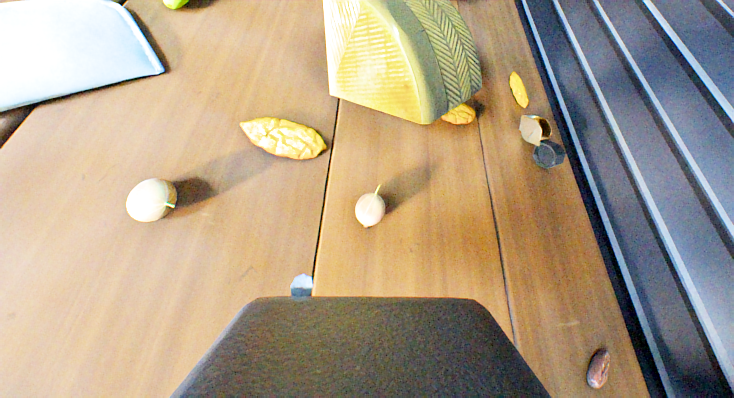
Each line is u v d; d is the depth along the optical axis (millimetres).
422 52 240
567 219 375
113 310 153
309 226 220
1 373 129
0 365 130
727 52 456
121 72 202
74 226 161
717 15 477
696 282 394
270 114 248
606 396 274
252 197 211
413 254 249
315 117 268
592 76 598
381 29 238
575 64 643
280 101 259
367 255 230
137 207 165
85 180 172
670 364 385
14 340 134
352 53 261
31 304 142
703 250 401
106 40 206
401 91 241
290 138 238
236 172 214
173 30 243
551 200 378
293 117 257
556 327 285
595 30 636
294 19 314
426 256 254
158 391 147
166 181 177
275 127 237
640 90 521
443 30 268
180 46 239
